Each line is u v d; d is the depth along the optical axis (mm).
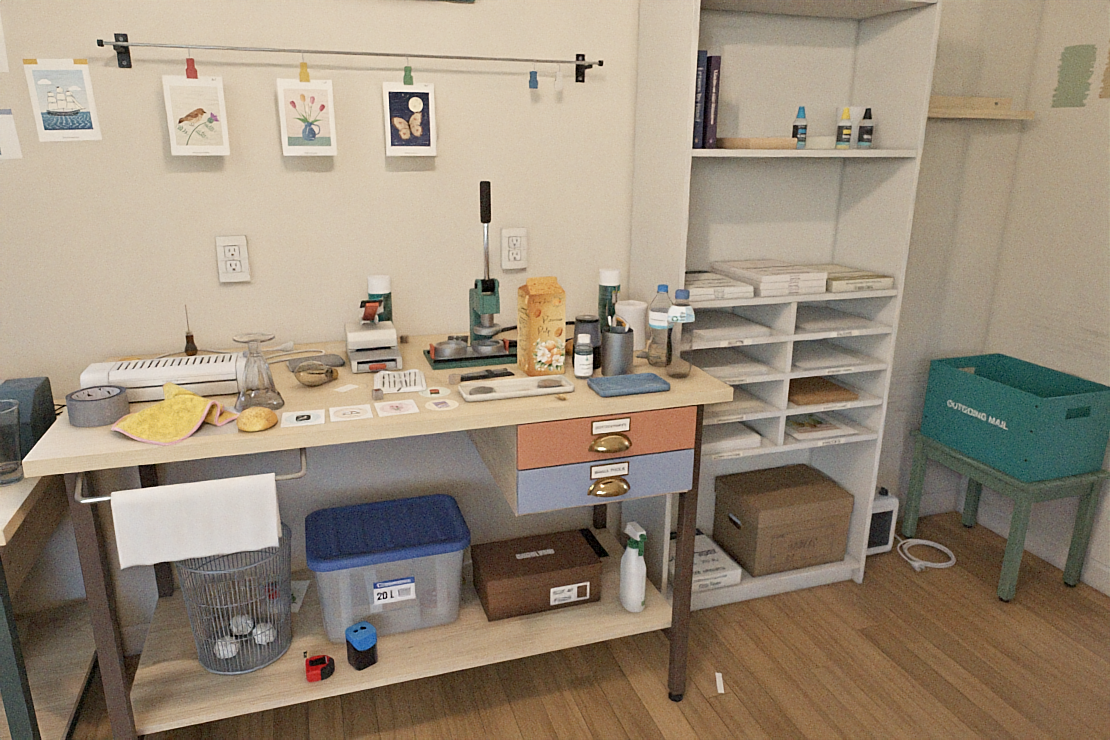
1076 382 2489
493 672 2119
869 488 2467
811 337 2228
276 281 2034
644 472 1727
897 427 2867
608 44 2139
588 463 1675
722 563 2434
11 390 1530
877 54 2280
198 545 1413
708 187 2335
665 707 1994
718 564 2428
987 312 2851
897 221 2258
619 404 1659
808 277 2183
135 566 2122
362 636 1787
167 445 1393
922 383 2846
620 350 1779
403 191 2074
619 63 2164
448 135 2071
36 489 1461
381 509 2057
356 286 2103
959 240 2718
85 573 1452
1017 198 2709
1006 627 2335
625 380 1778
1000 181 2703
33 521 1681
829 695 2042
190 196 1915
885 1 2039
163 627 1957
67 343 1918
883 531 2714
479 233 2170
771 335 2196
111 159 1841
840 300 2527
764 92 2308
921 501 2999
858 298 2444
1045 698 2037
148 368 1617
